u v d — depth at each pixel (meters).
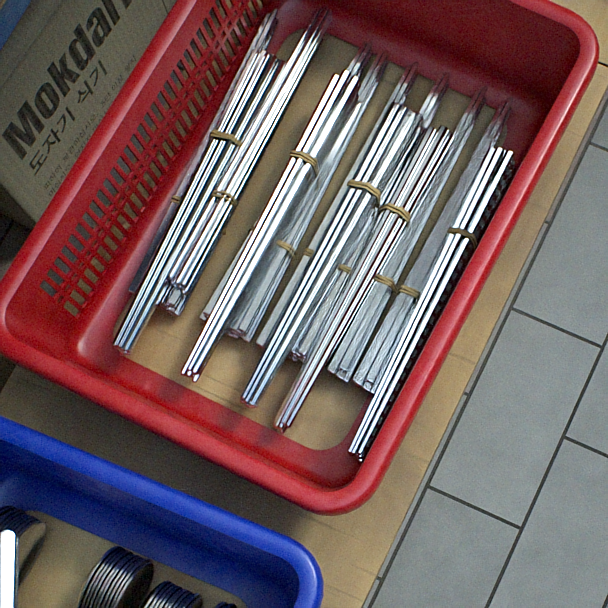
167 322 0.736
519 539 1.041
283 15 0.785
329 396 0.724
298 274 0.723
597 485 1.053
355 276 0.712
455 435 1.065
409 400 0.635
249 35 0.770
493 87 0.770
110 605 0.653
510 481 1.054
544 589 1.031
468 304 0.649
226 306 0.707
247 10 0.754
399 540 1.042
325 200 0.755
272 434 0.716
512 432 1.065
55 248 0.671
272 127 0.741
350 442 0.714
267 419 0.720
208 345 0.699
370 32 0.780
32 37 0.920
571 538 1.041
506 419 1.068
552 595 1.029
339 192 0.738
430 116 0.759
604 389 1.074
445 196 0.755
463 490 1.052
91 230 0.696
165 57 0.692
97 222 0.699
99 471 0.627
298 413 0.699
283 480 0.625
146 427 0.635
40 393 0.726
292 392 0.697
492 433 1.065
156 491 0.624
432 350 0.642
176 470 0.713
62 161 1.057
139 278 0.723
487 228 0.669
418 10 0.742
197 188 0.725
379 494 0.709
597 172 1.126
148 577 0.686
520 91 0.765
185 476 0.712
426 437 0.717
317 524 0.705
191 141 0.758
